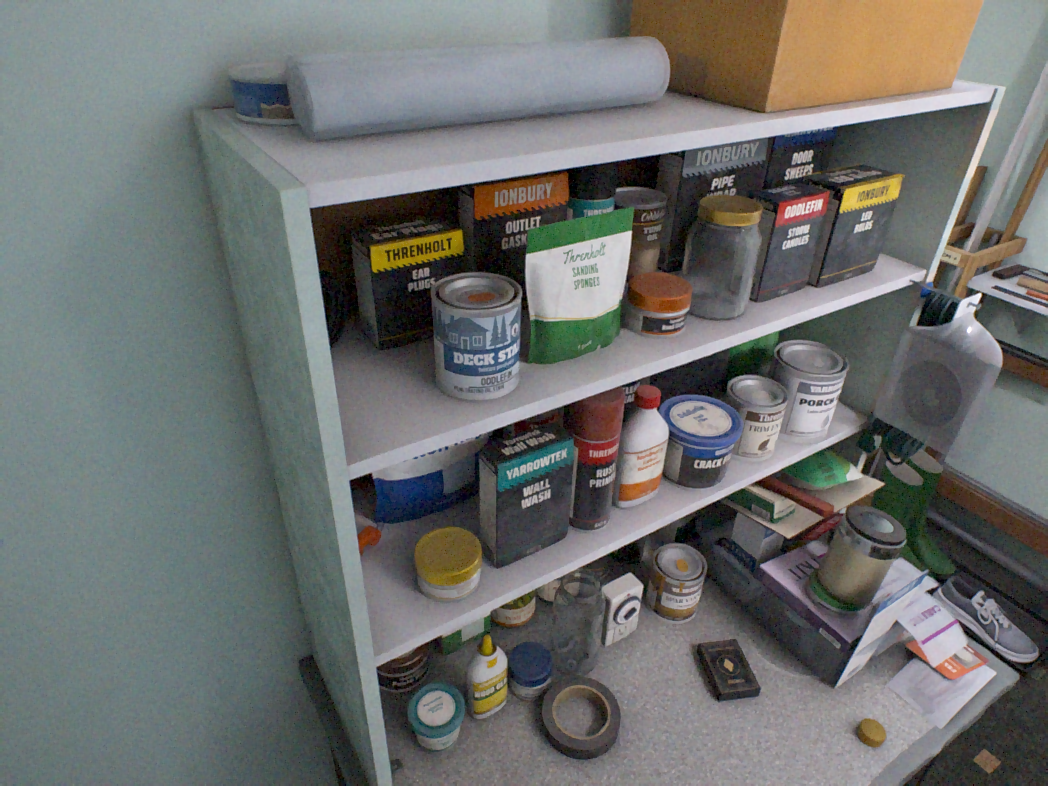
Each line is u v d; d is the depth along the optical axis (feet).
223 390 2.645
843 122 2.415
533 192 2.551
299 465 2.250
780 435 3.540
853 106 2.434
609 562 4.019
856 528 3.207
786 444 3.514
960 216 7.425
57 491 2.487
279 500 2.936
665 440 2.978
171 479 2.704
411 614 2.570
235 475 2.850
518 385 2.323
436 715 3.084
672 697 3.402
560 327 2.370
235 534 2.988
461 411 2.187
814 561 3.688
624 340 2.607
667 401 3.264
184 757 3.456
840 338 3.757
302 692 3.702
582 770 3.093
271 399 2.360
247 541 3.040
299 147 1.777
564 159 1.854
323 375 1.751
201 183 2.264
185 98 2.129
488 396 2.237
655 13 2.553
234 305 2.513
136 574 2.820
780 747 3.208
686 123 2.141
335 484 1.938
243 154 1.706
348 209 2.505
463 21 2.476
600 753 3.136
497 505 2.573
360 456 1.984
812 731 3.278
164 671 3.133
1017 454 7.784
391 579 2.707
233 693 3.430
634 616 3.651
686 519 4.144
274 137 1.855
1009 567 8.037
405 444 2.037
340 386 2.289
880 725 3.253
